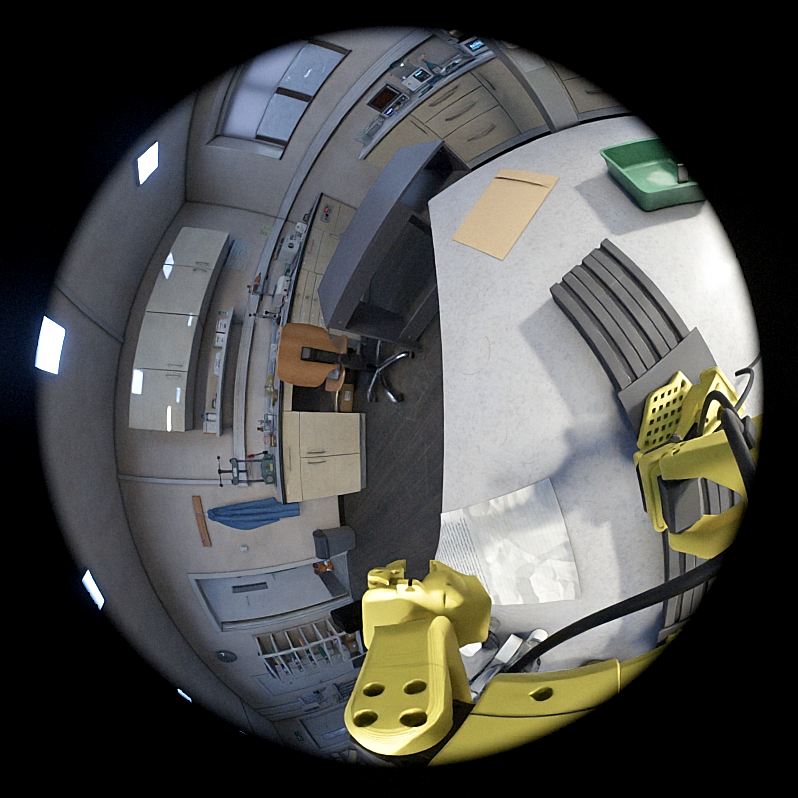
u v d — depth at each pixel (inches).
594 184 5.30
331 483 68.39
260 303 75.87
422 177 33.05
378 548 72.22
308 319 66.96
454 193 14.55
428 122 26.39
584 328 7.05
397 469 66.39
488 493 11.98
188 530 46.75
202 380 59.71
